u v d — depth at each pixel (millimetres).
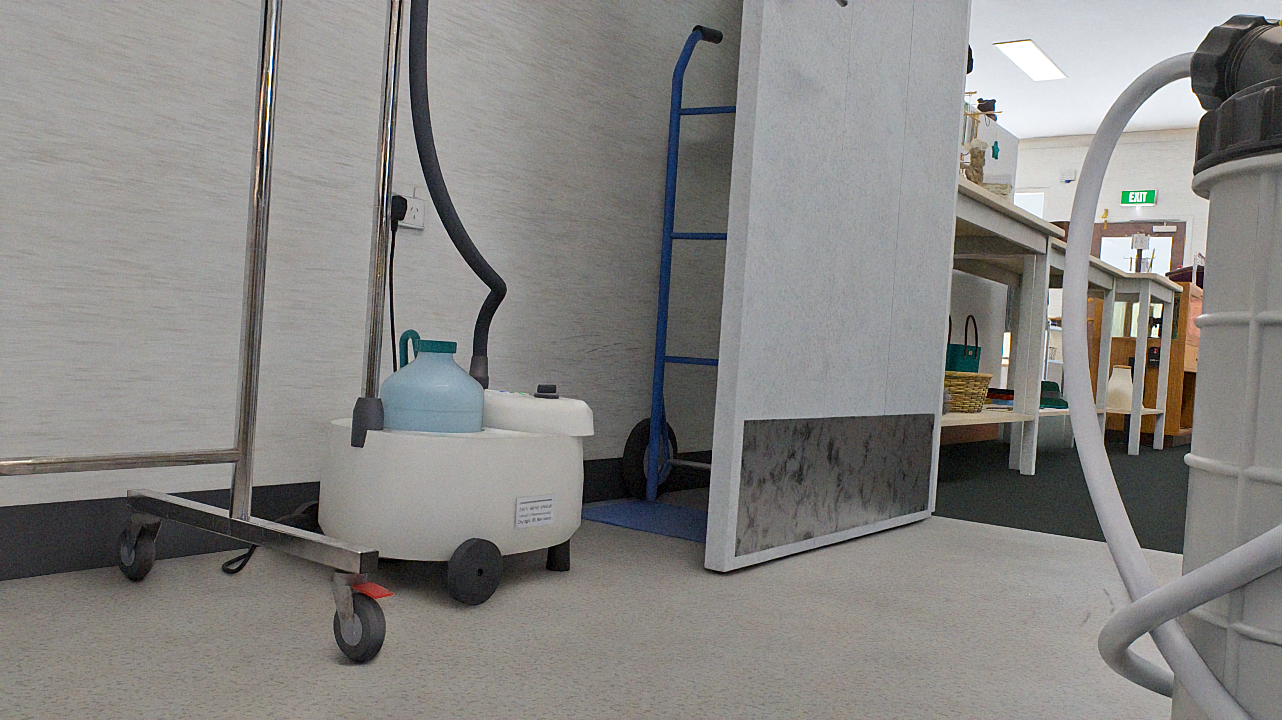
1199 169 898
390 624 1288
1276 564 761
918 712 1096
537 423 1594
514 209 2118
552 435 1571
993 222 3200
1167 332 5605
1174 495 3373
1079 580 1863
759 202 1704
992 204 3114
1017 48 8468
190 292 1558
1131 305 6796
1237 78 946
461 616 1347
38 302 1384
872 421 2137
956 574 1841
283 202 1678
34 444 1391
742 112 1692
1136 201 11049
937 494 2972
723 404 1697
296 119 1688
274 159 1660
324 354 1762
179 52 1520
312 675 1082
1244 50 938
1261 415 803
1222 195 862
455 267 1995
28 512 1388
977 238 3868
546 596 1482
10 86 1339
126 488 1497
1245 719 777
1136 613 847
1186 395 6602
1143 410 5250
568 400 1665
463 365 2029
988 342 5324
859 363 2069
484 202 2047
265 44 1261
